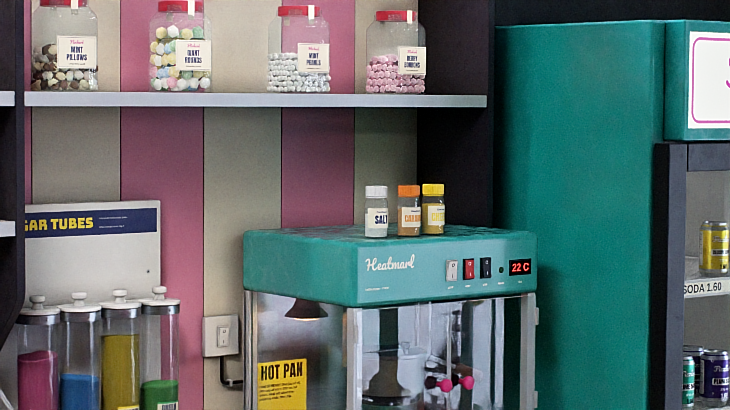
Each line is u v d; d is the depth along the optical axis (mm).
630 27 3575
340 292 3366
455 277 3487
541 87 3793
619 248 3621
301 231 3604
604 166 3648
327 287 3399
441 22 3875
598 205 3666
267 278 3565
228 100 3345
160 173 3539
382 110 3892
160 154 3537
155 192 3534
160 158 3537
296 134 3747
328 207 3812
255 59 3670
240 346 3685
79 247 3391
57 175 3393
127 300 3449
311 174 3778
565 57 3731
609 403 3659
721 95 3596
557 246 3770
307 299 3461
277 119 3714
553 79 3762
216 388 3653
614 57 3614
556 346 3782
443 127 3881
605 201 3649
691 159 3549
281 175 3729
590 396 3703
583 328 3714
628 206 3596
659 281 3537
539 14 4197
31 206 3322
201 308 3619
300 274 3471
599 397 3682
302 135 3757
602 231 3659
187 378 3606
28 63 3341
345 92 3824
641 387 3583
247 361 3646
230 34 3627
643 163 3559
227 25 3622
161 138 3536
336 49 3802
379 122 3888
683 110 3528
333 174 3815
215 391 3652
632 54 3573
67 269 3377
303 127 3758
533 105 3816
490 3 3749
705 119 3569
